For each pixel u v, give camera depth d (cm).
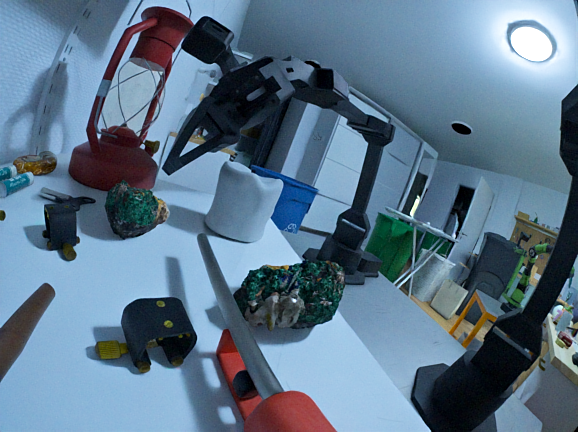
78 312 6.7
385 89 262.9
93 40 21.3
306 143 345.1
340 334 13.3
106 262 11.0
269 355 9.8
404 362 29.0
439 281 218.5
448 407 16.1
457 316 202.5
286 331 12.2
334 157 301.0
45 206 8.9
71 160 18.9
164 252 15.4
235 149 529.7
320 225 328.2
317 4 143.6
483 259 186.8
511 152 196.0
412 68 182.5
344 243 62.9
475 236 301.6
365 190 57.4
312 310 11.2
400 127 312.1
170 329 6.7
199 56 20.5
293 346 11.0
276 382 5.9
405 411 7.1
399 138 317.6
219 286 10.5
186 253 16.6
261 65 17.0
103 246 12.2
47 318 5.3
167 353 7.2
